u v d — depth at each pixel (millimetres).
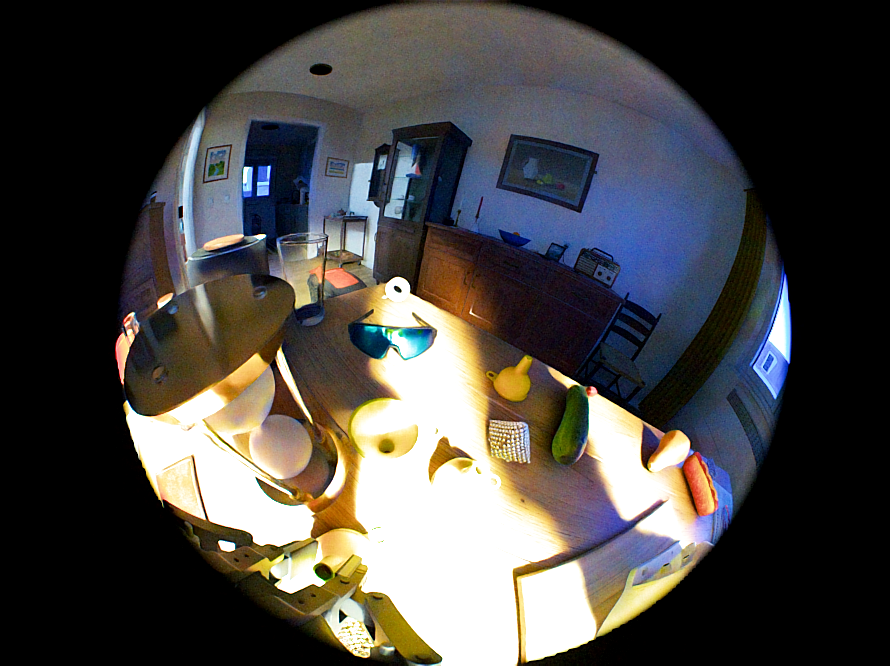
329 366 250
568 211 1250
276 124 1329
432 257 1571
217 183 797
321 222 2331
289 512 92
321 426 164
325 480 123
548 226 1390
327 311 357
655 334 1169
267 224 3252
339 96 1121
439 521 132
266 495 88
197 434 89
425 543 112
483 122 1203
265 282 78
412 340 288
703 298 804
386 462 117
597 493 164
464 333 410
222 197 952
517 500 159
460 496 134
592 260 1082
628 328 1306
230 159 759
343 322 341
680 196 656
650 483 166
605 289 970
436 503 145
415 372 288
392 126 1613
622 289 1240
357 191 2320
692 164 437
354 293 444
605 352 1233
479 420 242
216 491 64
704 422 564
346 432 183
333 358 264
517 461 197
